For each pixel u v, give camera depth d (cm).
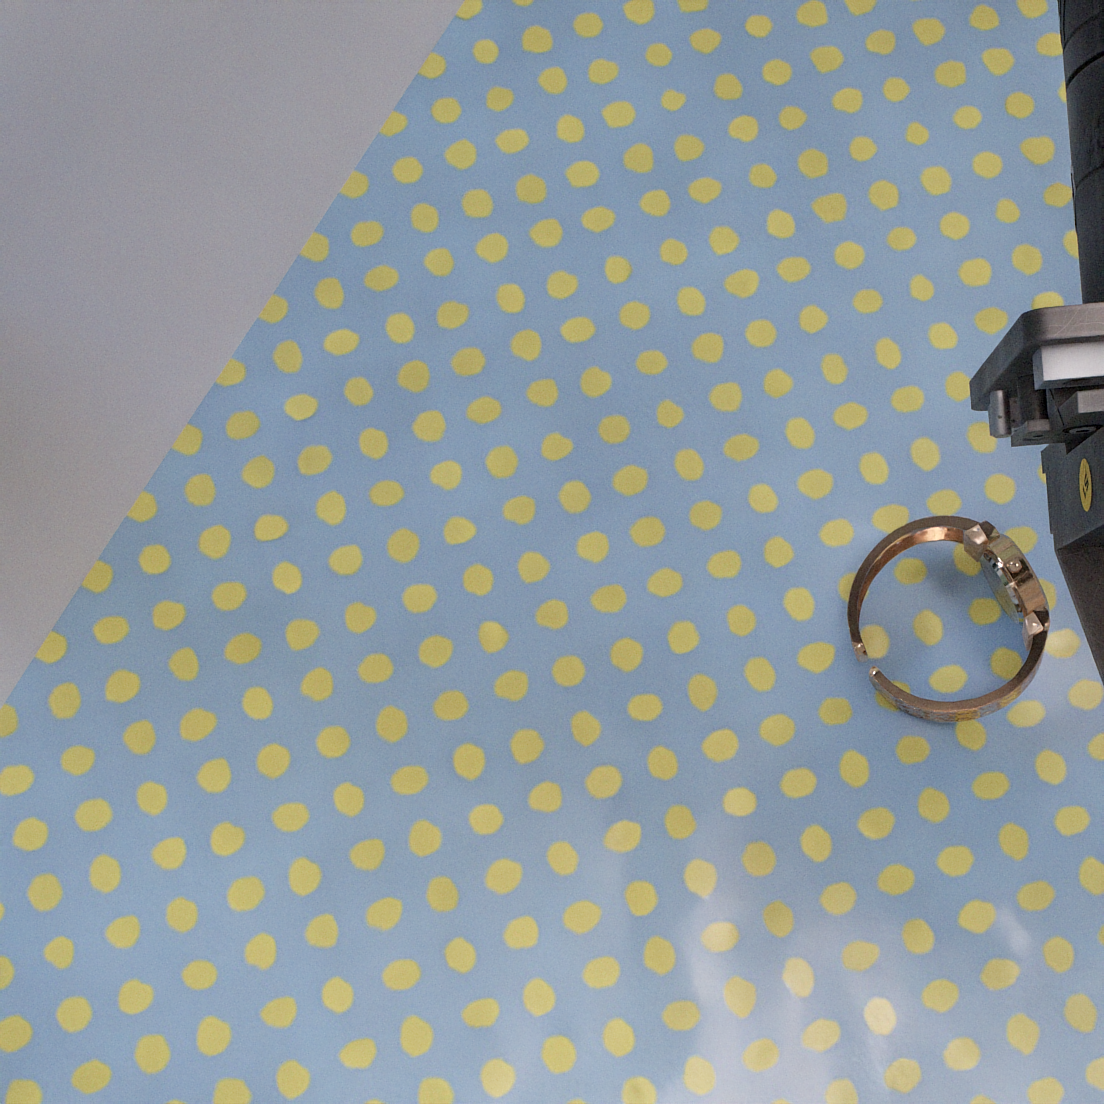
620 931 57.5
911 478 62.0
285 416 62.0
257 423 61.9
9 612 59.9
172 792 58.4
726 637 60.3
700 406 62.5
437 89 65.6
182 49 65.9
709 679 59.9
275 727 59.0
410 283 63.5
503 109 65.5
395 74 65.8
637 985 57.1
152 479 61.2
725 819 58.6
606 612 60.4
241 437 61.7
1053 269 64.3
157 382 62.3
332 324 63.0
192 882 57.6
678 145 65.3
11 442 61.6
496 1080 56.2
